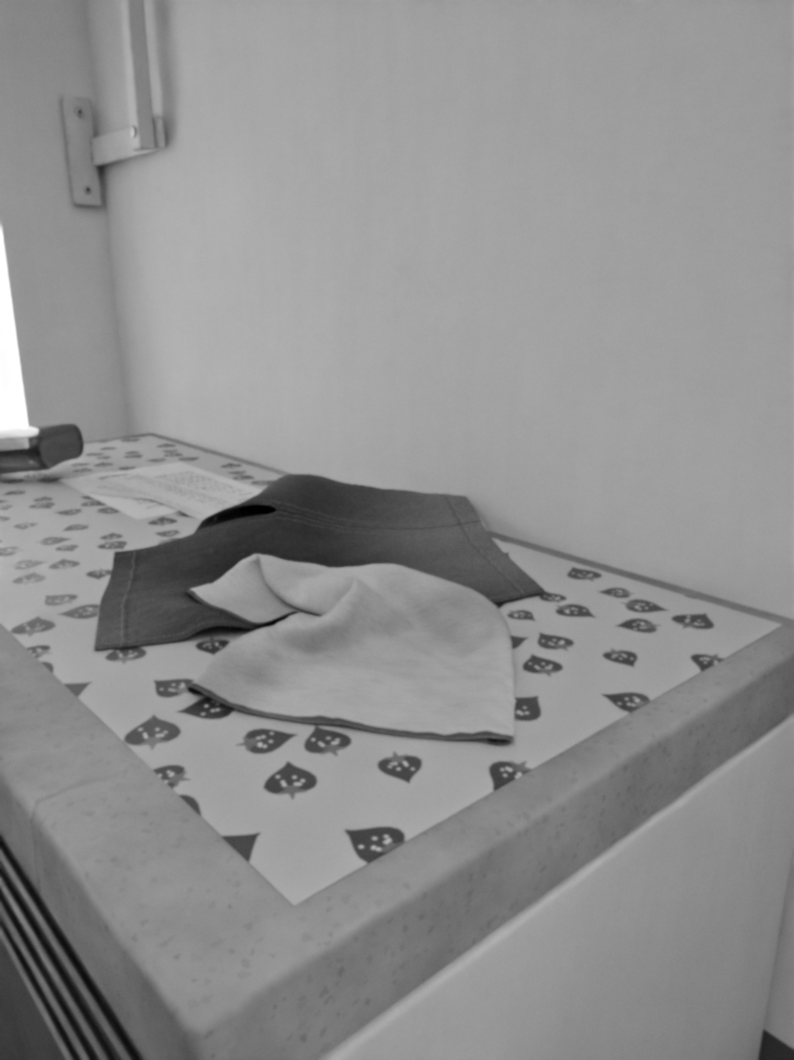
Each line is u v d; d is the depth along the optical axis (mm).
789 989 596
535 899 353
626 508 621
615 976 423
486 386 705
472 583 588
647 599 565
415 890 300
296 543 635
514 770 367
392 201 748
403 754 380
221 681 443
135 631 506
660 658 476
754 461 539
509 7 613
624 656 479
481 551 660
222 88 917
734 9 494
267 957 267
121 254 1193
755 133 499
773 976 604
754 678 461
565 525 669
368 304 801
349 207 794
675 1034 497
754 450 537
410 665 466
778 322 510
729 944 524
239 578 583
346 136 777
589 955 398
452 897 312
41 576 615
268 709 418
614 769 376
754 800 497
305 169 834
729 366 539
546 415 662
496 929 345
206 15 913
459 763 373
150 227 1110
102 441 1149
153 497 829
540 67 603
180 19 954
